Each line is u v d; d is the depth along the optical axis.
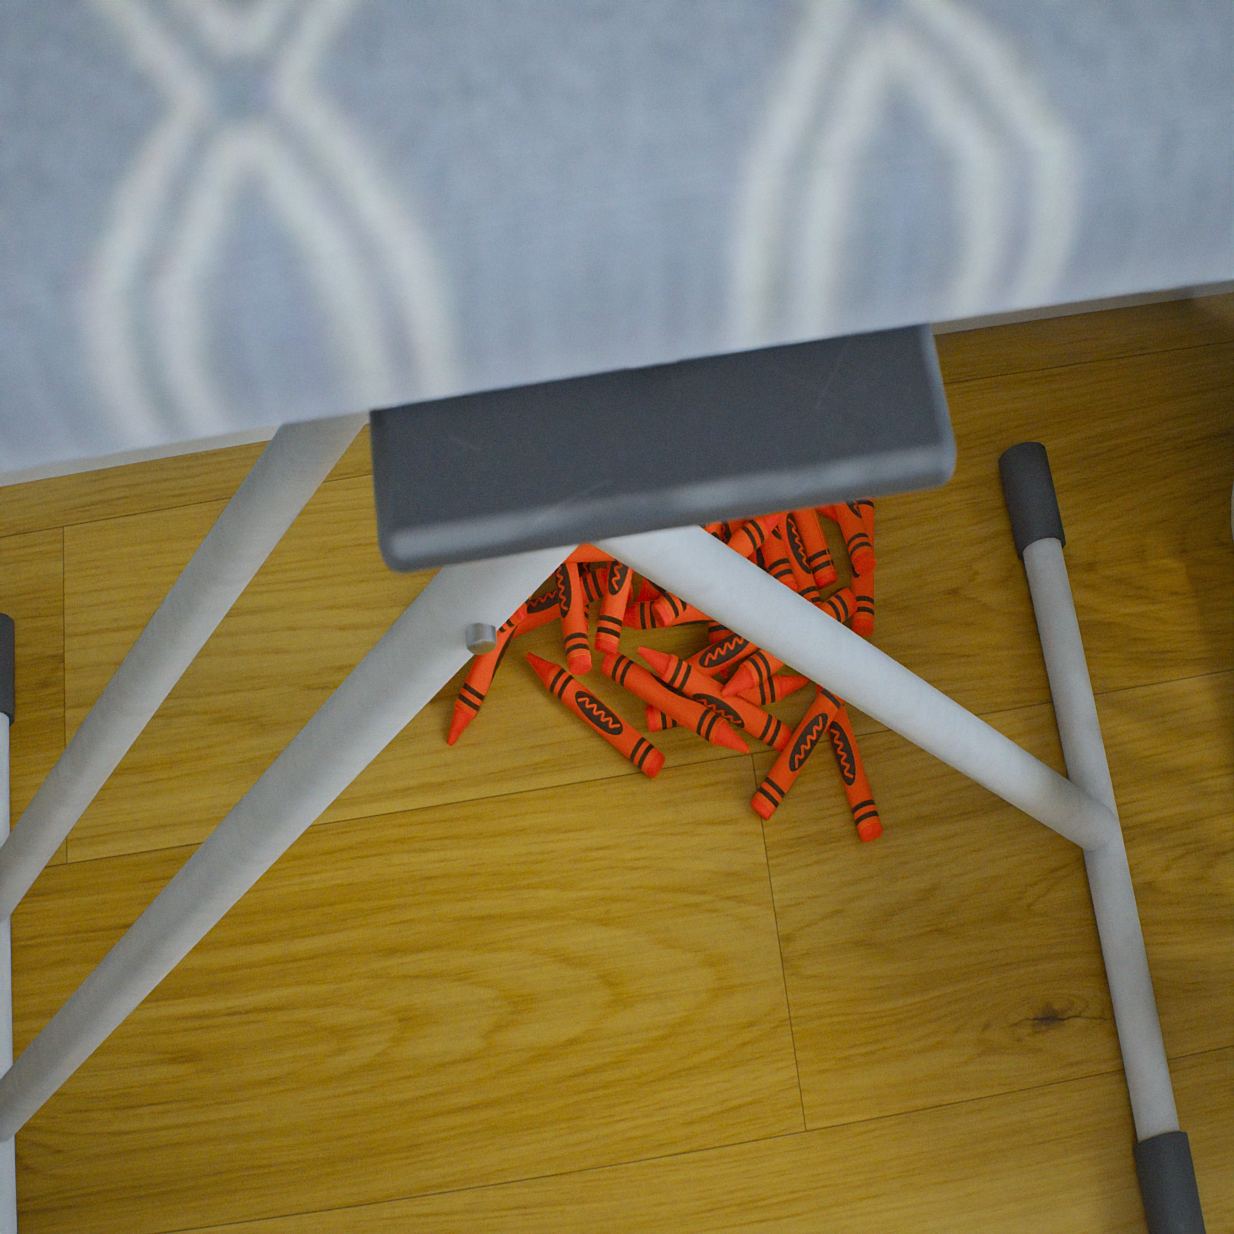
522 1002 1.069
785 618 0.770
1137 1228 1.012
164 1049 1.064
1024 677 1.131
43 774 1.126
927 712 0.873
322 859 1.102
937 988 1.065
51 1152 1.043
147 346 0.197
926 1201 1.022
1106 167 0.198
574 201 0.194
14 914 1.094
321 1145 1.042
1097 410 1.196
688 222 0.196
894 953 1.073
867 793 1.094
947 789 1.108
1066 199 0.200
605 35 0.197
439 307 0.199
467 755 1.123
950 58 0.195
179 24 0.200
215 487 1.192
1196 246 0.209
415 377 0.209
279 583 1.167
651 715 1.115
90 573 1.173
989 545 1.163
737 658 1.115
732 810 1.107
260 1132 1.045
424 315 0.199
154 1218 1.029
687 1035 1.060
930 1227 1.017
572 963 1.076
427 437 0.253
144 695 0.861
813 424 0.252
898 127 0.195
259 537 0.761
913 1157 1.031
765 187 0.195
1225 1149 1.026
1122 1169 1.024
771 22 0.197
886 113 0.195
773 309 0.208
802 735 1.098
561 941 1.081
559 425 0.253
